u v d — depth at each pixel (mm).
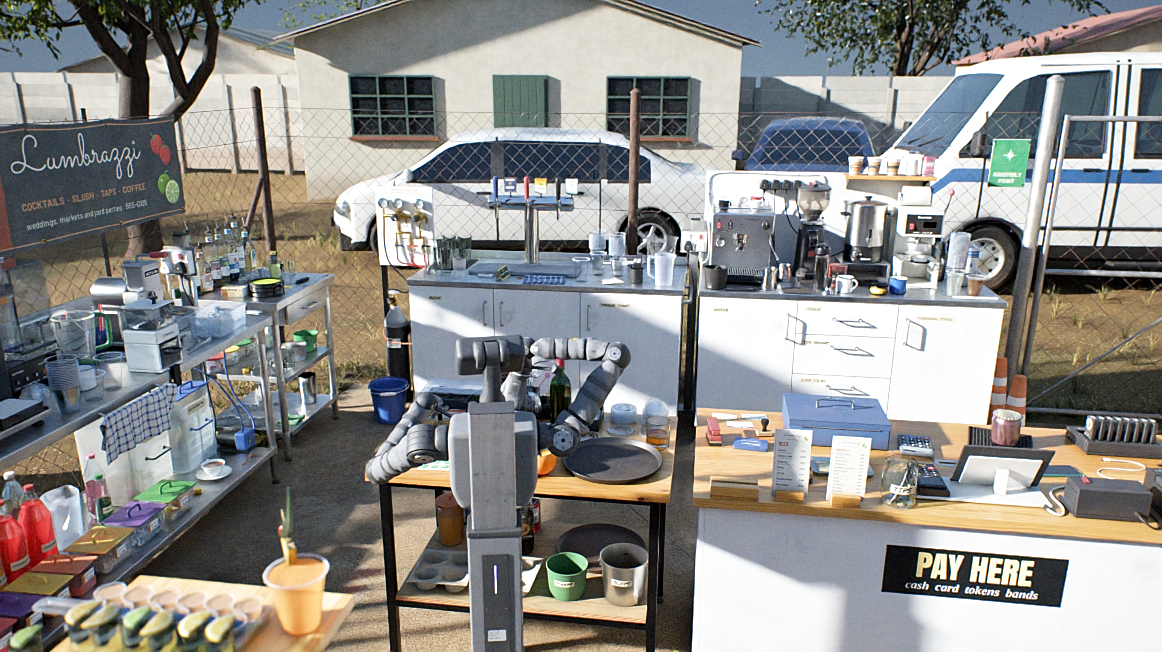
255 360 4650
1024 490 2530
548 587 2850
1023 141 4605
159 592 1390
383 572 3469
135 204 4054
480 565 2138
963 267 4418
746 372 4489
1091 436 2806
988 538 2429
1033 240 4712
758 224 4457
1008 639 2508
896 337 4318
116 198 3931
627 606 2744
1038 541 2409
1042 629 2483
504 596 2167
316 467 4408
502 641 2204
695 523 3864
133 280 3469
